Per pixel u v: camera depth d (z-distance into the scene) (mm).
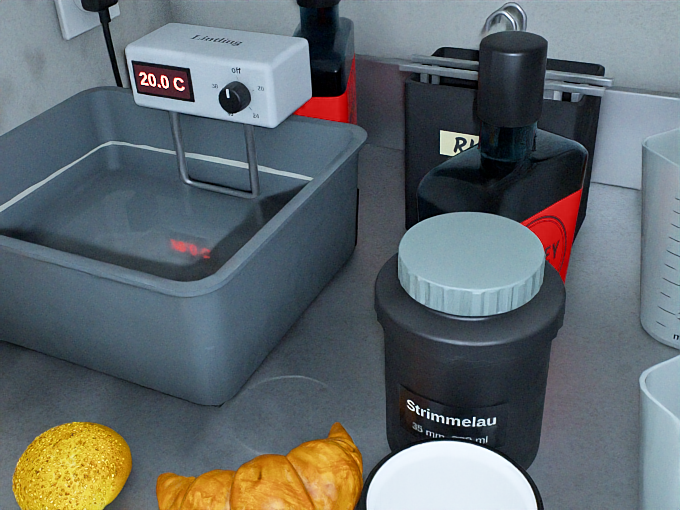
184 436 579
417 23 860
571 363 623
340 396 605
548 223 599
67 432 539
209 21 973
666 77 778
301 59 725
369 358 638
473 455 456
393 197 842
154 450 570
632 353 629
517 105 537
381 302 487
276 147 754
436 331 461
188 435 580
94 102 814
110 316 584
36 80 822
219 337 564
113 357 613
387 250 762
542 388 507
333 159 665
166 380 599
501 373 472
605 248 748
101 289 571
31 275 599
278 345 657
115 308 576
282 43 720
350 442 531
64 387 628
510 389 481
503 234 494
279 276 622
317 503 482
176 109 746
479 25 832
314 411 593
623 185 835
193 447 570
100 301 579
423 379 485
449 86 688
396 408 522
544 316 468
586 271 720
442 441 459
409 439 522
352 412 591
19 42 793
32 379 637
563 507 513
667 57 769
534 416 512
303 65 731
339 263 728
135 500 534
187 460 561
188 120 784
